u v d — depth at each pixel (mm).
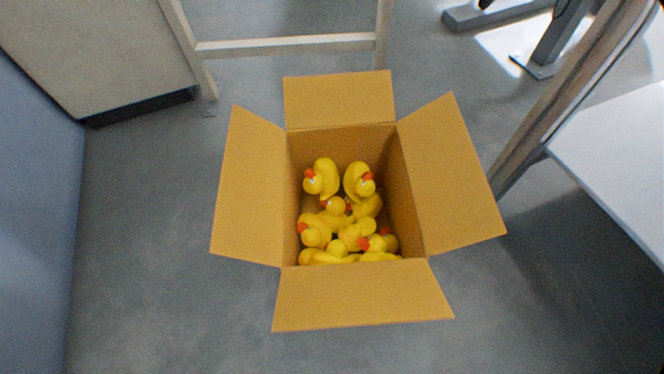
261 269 702
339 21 1230
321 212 711
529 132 533
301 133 597
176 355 617
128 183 860
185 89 987
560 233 701
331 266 441
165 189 840
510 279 654
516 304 627
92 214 812
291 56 1125
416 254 490
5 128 674
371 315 353
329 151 650
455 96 960
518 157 563
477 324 612
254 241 432
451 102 511
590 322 600
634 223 462
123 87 900
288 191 567
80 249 759
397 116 930
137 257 737
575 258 669
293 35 1198
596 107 592
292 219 593
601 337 584
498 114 909
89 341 642
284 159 552
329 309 368
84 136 971
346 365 589
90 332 651
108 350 630
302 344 613
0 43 704
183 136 943
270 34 1212
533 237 700
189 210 799
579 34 1090
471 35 1125
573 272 653
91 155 926
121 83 888
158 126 974
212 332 636
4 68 725
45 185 738
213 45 859
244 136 506
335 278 417
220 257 724
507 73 1002
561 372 559
